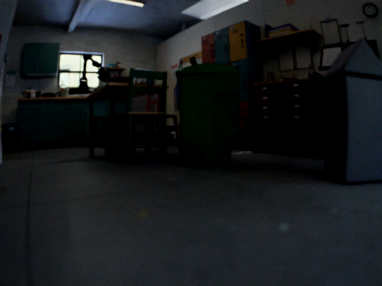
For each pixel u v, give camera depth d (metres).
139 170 1.732
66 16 3.522
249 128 2.925
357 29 1.888
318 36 2.300
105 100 4.143
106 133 2.462
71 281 0.395
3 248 0.452
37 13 3.072
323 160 1.975
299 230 0.643
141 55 5.124
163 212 0.865
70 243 0.568
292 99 2.291
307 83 2.126
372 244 0.461
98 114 4.081
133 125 2.774
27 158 2.410
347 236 0.544
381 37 1.669
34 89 3.719
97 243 0.589
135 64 5.055
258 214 0.812
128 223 0.750
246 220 0.765
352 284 0.334
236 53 2.967
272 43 2.772
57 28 3.831
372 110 1.017
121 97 2.938
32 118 3.310
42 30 3.631
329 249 0.499
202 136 1.874
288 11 2.578
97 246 0.572
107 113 4.189
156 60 5.323
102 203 0.948
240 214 0.825
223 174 1.550
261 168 1.720
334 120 1.222
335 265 0.421
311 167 1.665
